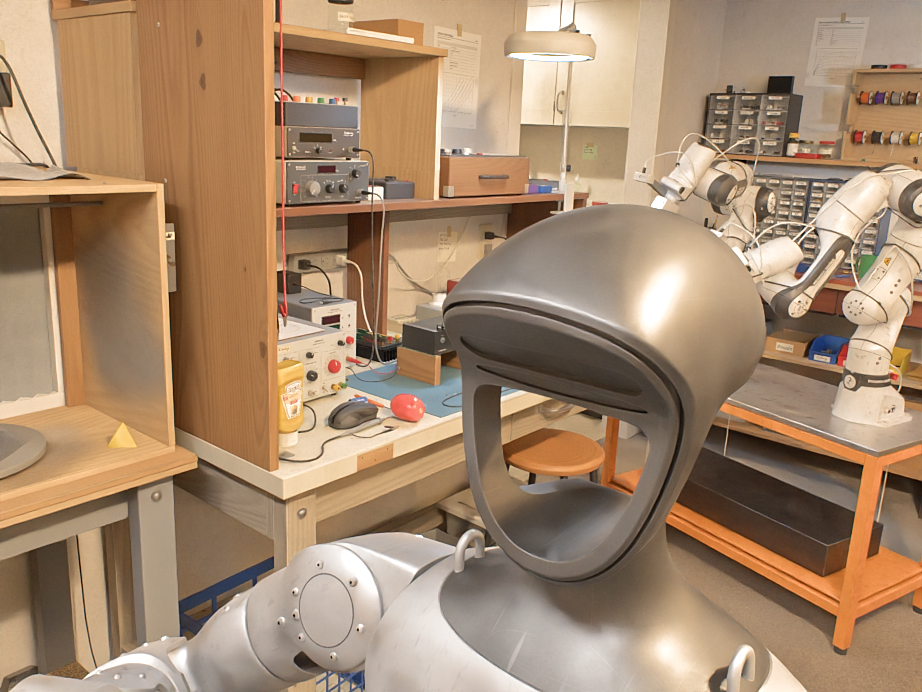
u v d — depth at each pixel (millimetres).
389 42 1828
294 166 1705
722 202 2530
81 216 1458
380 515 2589
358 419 1544
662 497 301
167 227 1346
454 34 2423
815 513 2534
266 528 1416
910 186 2042
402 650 398
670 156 3603
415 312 2530
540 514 359
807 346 3416
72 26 1524
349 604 438
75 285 1512
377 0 2178
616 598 352
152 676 447
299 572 461
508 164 2253
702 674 342
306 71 1995
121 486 1293
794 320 3758
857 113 3422
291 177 1704
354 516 2498
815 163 3393
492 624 376
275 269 1258
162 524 1398
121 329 1428
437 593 410
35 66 1570
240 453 1377
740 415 2450
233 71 1223
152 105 1383
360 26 2001
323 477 1373
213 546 2113
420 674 385
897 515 3125
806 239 3539
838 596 2261
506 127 2695
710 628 365
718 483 2726
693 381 284
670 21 3358
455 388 1799
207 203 1323
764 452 3706
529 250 307
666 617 357
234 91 1229
